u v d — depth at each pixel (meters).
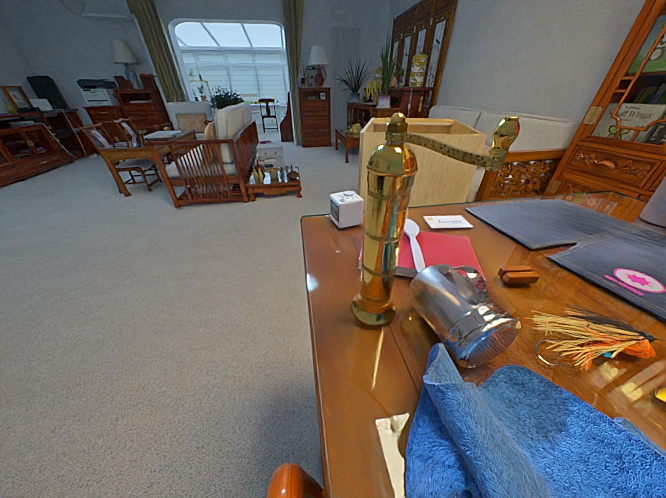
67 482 0.754
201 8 3.962
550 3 1.774
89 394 0.973
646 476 0.136
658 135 1.089
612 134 1.245
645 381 0.227
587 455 0.158
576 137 1.369
